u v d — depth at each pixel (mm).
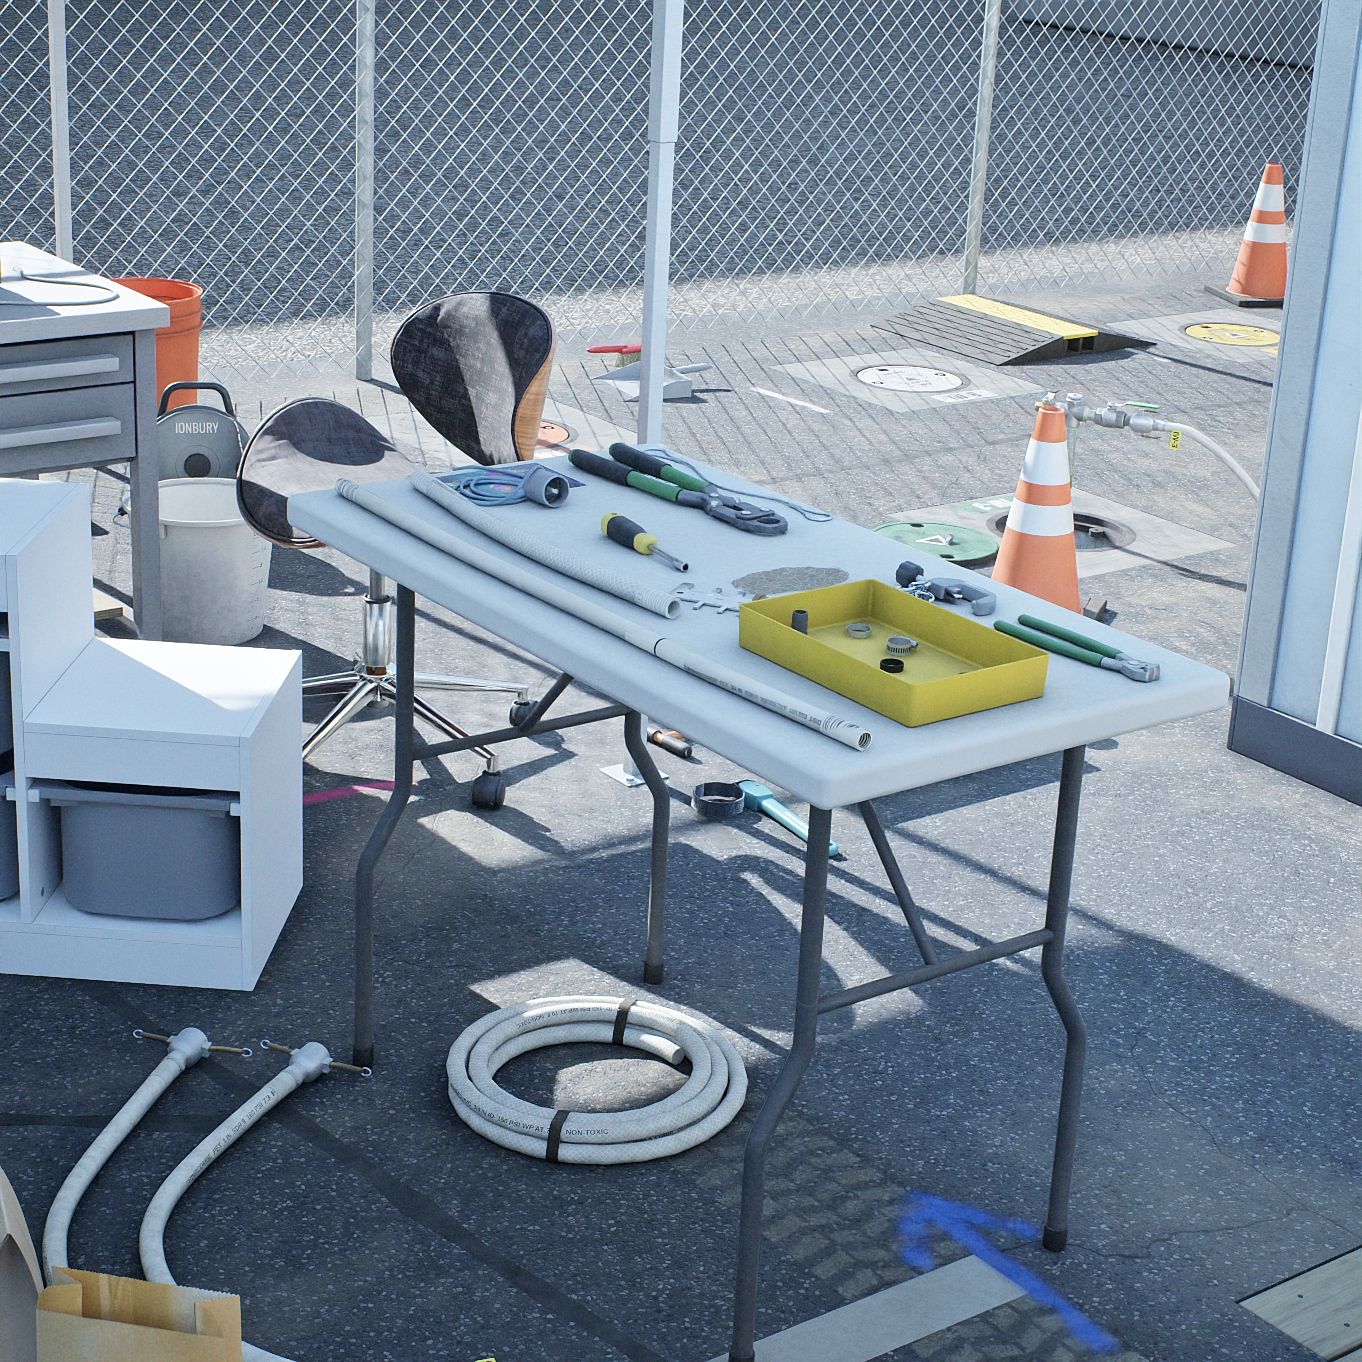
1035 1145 3517
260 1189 3317
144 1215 3209
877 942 4083
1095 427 7234
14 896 3891
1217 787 4764
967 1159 3473
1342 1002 3966
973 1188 3405
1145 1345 3089
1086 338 8127
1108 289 9079
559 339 7931
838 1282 3183
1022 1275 3216
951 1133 3536
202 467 5826
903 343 8113
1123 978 4007
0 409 4538
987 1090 3653
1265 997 3969
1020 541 5519
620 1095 3589
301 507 3397
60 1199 3220
